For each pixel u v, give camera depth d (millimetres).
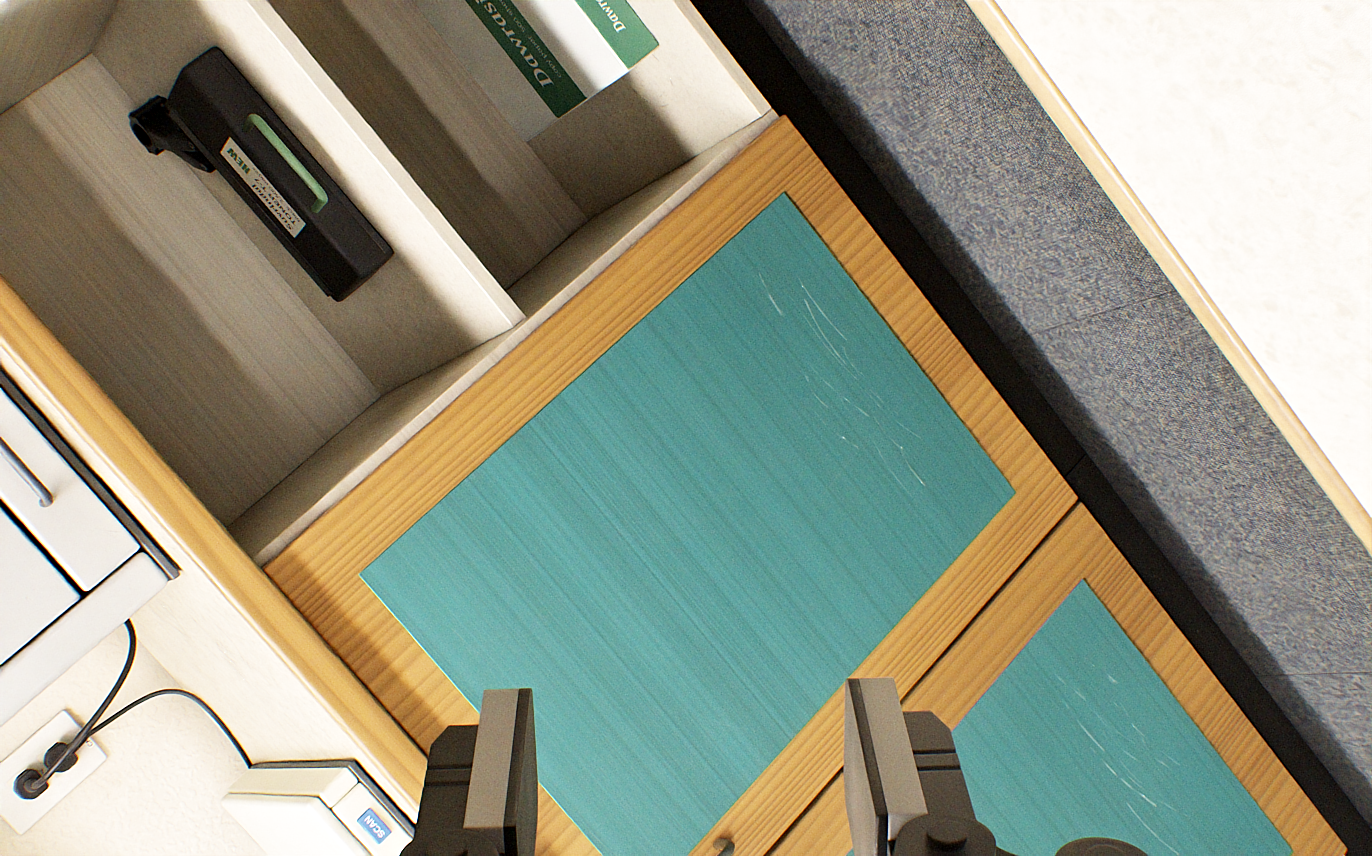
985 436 1933
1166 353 1878
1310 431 657
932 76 1842
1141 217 643
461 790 249
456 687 1638
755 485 1801
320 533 1604
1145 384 1933
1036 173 1832
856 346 1876
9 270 1968
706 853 1723
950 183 1933
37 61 1879
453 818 243
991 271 1985
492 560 1669
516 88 2080
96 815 1939
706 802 1729
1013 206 1889
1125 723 1958
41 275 1981
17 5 1612
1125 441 2022
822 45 1927
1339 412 640
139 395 2009
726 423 1796
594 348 1747
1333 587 1943
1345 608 1953
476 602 1657
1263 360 649
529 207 2249
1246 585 2045
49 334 1513
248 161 1805
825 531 1829
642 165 2110
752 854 1744
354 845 1606
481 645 1653
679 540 1756
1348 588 1928
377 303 1954
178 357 2034
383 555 1625
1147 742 1968
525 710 260
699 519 1768
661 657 1730
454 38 2101
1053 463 2061
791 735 1779
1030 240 1906
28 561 1529
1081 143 639
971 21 1752
